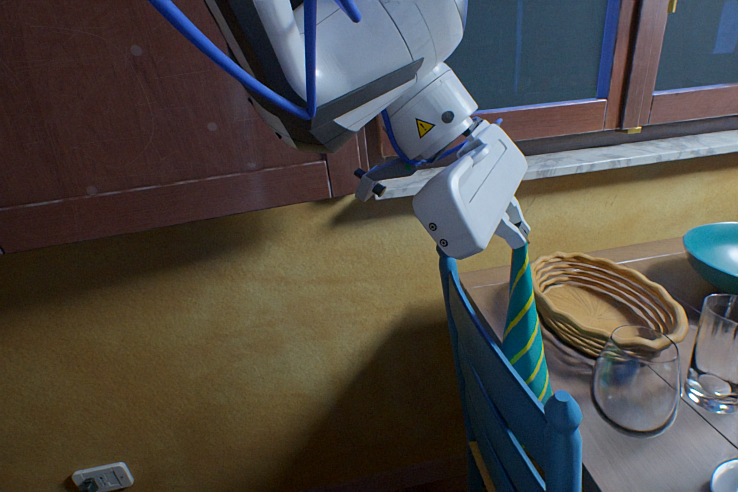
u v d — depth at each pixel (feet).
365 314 2.961
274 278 2.709
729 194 3.120
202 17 1.752
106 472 3.077
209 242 2.526
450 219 1.092
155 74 1.775
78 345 2.649
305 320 2.888
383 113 1.174
